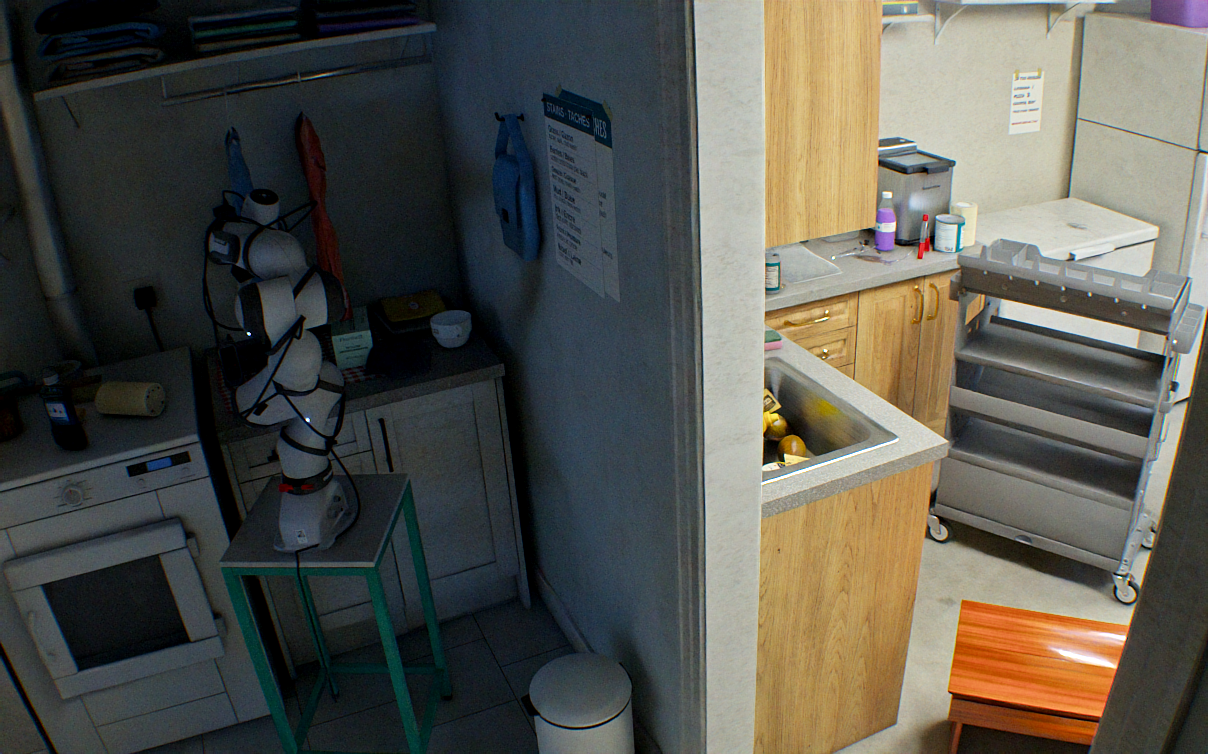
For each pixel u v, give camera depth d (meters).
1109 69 3.799
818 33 1.617
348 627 2.958
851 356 3.308
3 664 2.295
